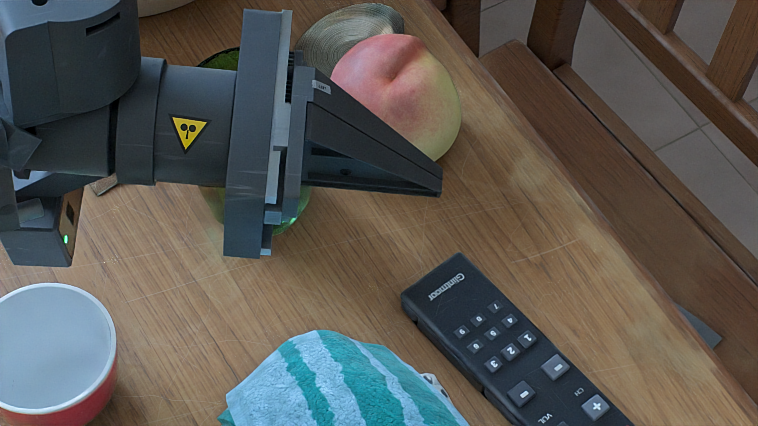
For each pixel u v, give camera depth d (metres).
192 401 0.808
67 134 0.653
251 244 0.682
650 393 0.816
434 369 0.822
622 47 1.925
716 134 1.848
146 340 0.829
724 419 0.808
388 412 0.737
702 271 1.211
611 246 0.871
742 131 1.150
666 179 1.286
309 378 0.756
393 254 0.864
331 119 0.666
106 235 0.868
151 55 0.945
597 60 1.912
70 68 0.606
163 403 0.807
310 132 0.652
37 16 0.583
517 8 1.960
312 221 0.876
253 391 0.765
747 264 1.238
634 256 0.868
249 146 0.645
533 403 0.790
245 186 0.636
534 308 0.845
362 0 0.974
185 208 0.879
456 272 0.835
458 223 0.877
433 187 0.714
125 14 0.604
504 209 0.883
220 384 0.814
